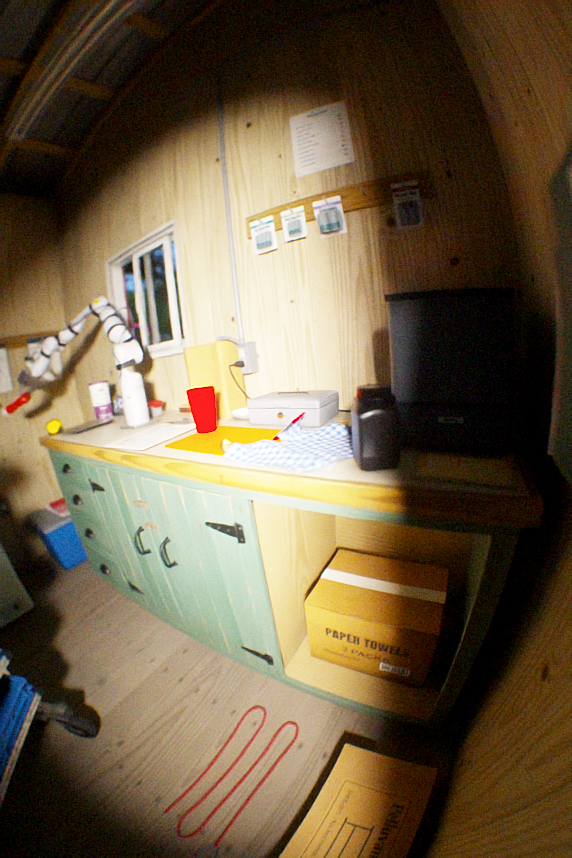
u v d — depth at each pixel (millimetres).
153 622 1261
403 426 602
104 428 1235
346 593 884
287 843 395
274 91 748
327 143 766
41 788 419
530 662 368
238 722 798
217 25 656
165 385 1476
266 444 693
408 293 516
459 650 518
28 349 1626
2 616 1067
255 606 790
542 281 481
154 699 871
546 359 515
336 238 881
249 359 1123
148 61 838
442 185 672
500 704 427
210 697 896
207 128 921
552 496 457
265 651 861
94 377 1821
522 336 716
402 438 610
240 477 612
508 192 583
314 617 873
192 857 334
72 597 1395
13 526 1499
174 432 972
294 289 1009
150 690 908
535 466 590
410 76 542
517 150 399
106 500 1060
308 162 820
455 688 551
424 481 473
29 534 1708
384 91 605
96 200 1362
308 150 802
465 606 782
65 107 925
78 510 1288
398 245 802
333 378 1047
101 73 816
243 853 362
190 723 788
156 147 1062
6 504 1536
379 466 530
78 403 2033
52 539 1526
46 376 1763
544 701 260
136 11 498
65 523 1589
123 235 1329
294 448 696
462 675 531
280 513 826
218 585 845
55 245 1660
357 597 861
